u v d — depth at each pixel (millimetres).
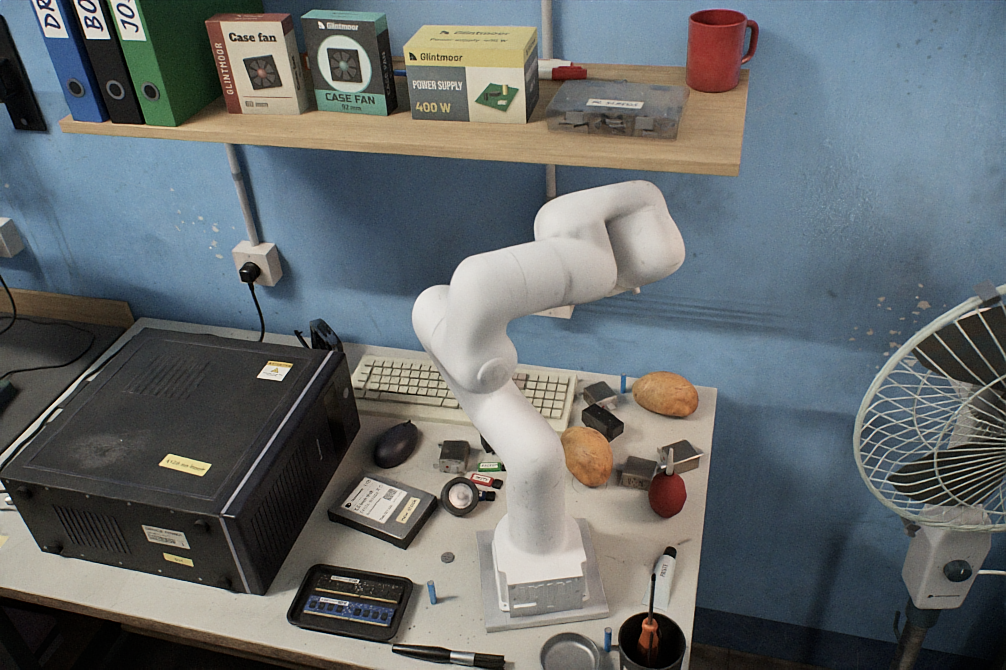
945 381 1483
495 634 1209
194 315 1875
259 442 1299
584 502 1396
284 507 1306
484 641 1201
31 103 1632
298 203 1620
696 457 1424
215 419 1347
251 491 1215
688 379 1626
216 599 1284
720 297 1501
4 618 1554
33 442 1328
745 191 1372
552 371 1669
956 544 1179
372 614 1238
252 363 1457
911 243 1351
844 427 1597
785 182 1346
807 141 1299
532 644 1193
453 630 1218
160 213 1725
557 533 1187
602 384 1584
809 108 1269
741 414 1642
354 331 1779
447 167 1489
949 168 1268
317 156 1546
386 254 1637
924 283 1386
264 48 1158
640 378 1545
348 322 1768
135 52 1143
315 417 1377
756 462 1704
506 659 1177
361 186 1559
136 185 1698
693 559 1293
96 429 1344
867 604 1862
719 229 1424
